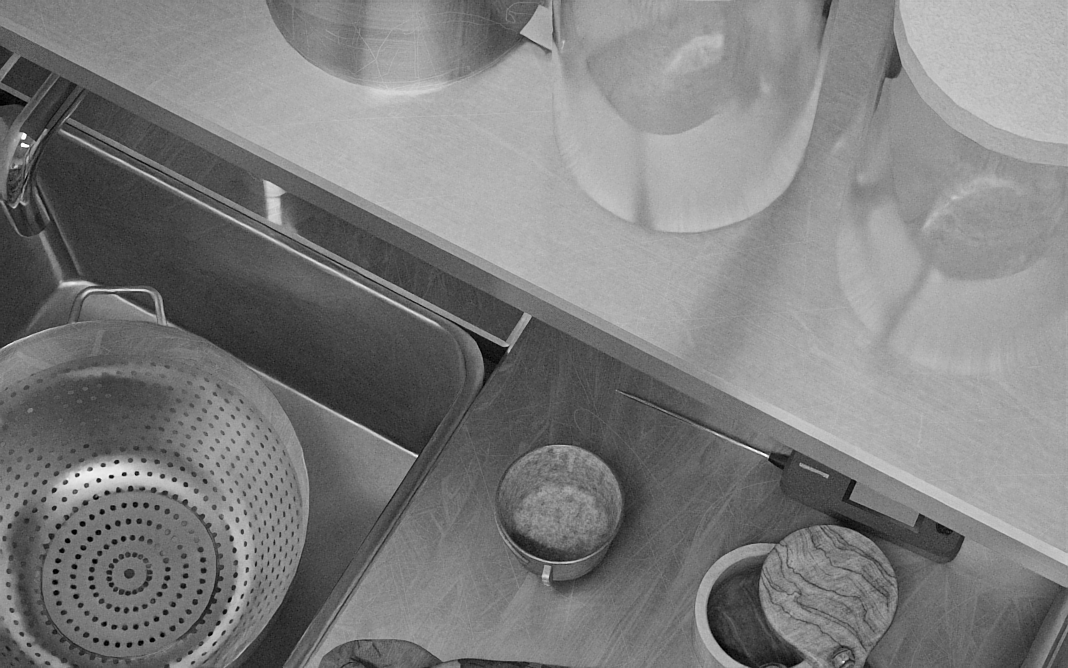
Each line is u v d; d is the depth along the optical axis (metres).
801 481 1.360
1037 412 0.793
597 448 1.389
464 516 1.370
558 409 1.402
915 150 0.843
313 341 1.577
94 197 1.567
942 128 0.847
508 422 1.398
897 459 0.786
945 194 0.834
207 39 0.868
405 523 1.368
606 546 1.291
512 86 0.857
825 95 0.854
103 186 1.537
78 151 1.504
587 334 0.824
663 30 0.868
